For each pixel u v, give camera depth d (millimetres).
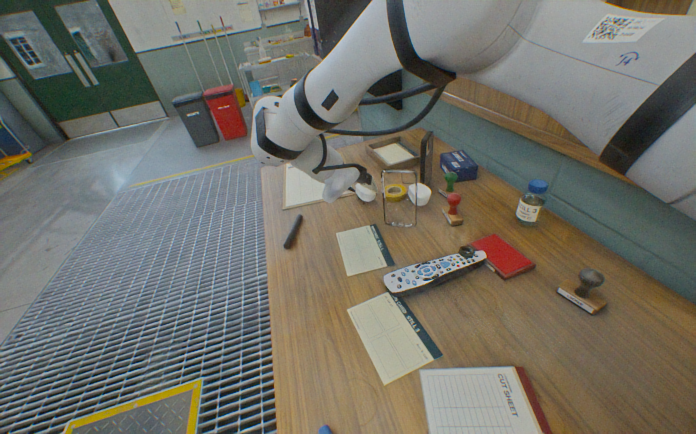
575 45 203
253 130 440
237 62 5515
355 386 437
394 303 539
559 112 217
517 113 687
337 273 623
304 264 660
